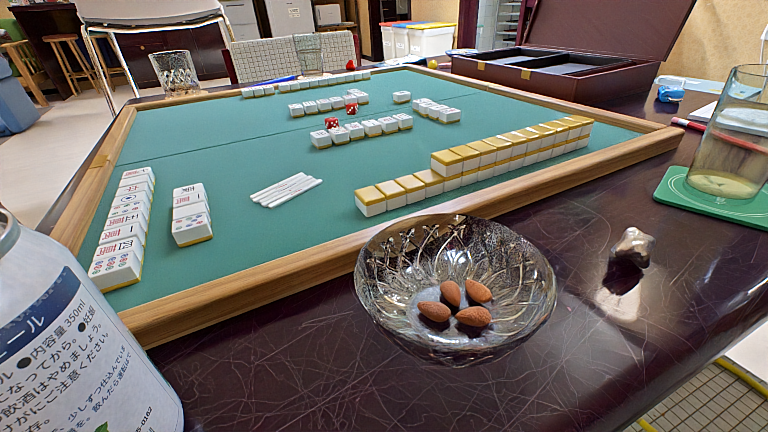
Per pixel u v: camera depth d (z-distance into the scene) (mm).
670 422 389
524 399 165
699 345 188
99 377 108
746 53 1390
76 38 3561
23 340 87
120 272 225
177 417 148
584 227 279
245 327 211
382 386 175
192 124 549
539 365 180
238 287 212
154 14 1108
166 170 397
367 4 4267
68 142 2395
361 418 162
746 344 807
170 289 228
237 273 222
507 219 295
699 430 381
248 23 3970
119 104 3304
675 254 246
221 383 181
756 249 246
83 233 288
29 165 2061
